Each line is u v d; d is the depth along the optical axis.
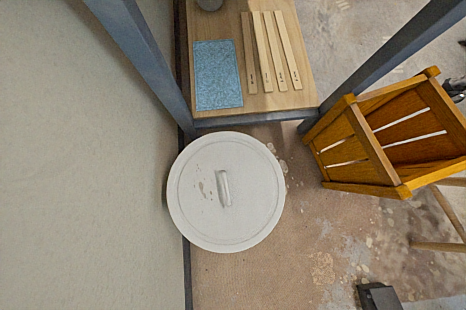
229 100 0.650
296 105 0.656
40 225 0.182
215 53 0.700
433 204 0.812
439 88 0.520
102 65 0.304
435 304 0.716
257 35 0.719
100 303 0.249
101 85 0.296
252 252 0.745
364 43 1.029
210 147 0.478
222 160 0.471
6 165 0.160
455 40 1.044
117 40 0.257
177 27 0.968
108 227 0.277
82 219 0.231
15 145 0.168
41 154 0.190
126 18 0.228
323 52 1.007
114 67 0.339
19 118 0.174
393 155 0.692
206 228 0.428
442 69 0.994
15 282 0.159
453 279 0.740
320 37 1.033
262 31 0.725
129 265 0.320
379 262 0.747
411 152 0.630
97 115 0.279
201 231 0.426
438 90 0.518
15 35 0.180
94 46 0.290
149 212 0.420
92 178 0.255
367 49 1.019
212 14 0.754
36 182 0.182
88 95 0.264
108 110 0.307
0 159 0.157
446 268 0.749
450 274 0.744
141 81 0.452
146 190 0.417
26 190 0.173
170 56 0.769
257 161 0.472
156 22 0.624
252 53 0.697
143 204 0.395
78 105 0.244
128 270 0.316
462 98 0.876
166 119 0.627
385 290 0.659
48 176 0.194
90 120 0.263
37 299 0.174
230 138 0.488
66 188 0.213
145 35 0.268
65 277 0.203
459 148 0.512
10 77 0.171
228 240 0.424
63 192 0.209
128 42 0.262
